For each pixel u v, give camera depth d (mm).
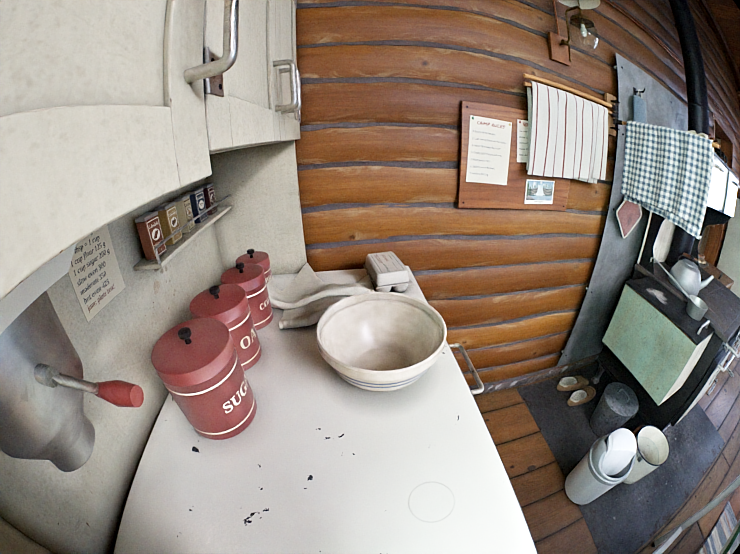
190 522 255
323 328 527
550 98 701
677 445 699
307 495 325
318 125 786
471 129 795
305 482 344
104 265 353
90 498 189
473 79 735
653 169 613
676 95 662
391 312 604
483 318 1172
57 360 114
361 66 702
